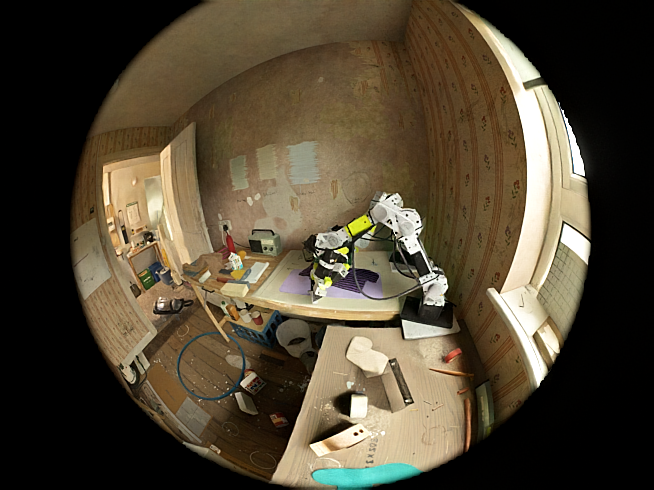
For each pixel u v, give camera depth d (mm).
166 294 1555
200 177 1191
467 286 448
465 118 358
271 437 322
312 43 619
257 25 310
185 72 427
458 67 238
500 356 154
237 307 1191
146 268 1688
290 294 710
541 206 153
